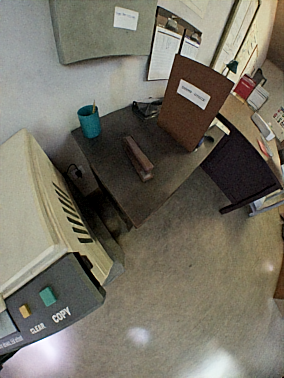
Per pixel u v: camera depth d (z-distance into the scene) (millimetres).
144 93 572
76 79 295
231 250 958
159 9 183
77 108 389
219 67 744
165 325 607
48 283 122
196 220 1083
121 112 514
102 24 149
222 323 571
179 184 372
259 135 701
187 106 333
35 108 260
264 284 726
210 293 750
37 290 110
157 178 371
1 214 121
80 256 170
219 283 795
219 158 873
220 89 218
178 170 397
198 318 631
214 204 1190
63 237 170
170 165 402
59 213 213
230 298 705
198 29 324
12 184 149
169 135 476
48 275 128
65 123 397
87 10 99
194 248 955
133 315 643
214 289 768
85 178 778
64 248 150
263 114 3767
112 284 753
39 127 318
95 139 415
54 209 198
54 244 131
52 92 269
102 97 431
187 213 1106
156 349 476
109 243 521
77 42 159
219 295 734
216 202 1205
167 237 983
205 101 275
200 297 736
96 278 170
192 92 287
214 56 577
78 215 376
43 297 104
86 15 109
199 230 1039
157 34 282
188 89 290
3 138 220
